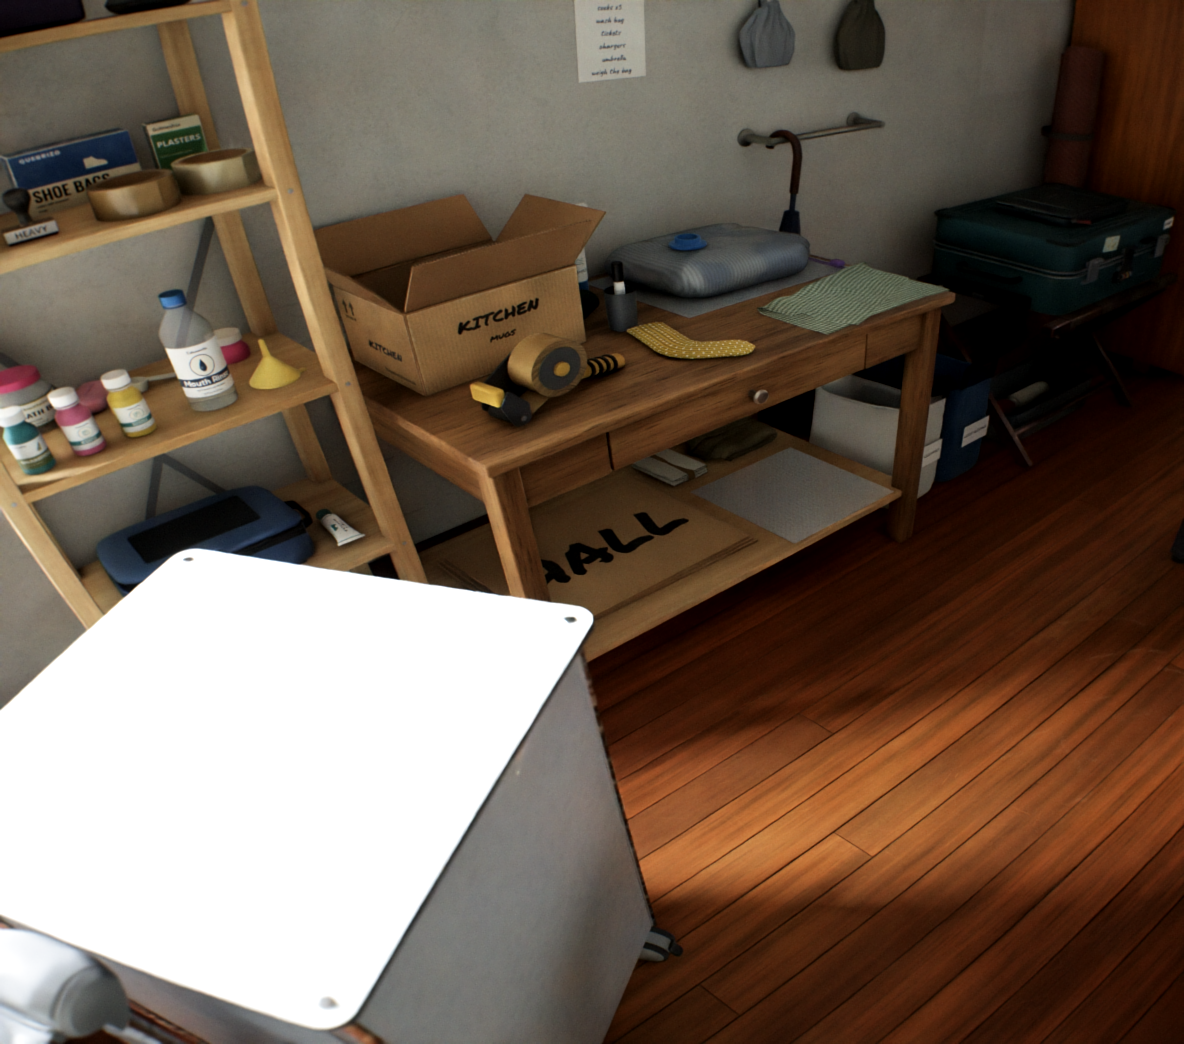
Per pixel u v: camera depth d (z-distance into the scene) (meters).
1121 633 1.968
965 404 2.285
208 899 0.570
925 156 2.413
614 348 1.588
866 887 1.459
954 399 2.262
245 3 0.919
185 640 0.793
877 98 2.173
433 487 1.949
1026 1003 1.269
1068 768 1.661
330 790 0.657
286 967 0.530
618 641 1.732
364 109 1.408
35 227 0.955
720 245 1.788
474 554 1.913
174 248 1.332
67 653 0.774
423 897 0.582
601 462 1.455
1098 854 1.498
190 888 0.576
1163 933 1.359
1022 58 2.447
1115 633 1.968
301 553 1.464
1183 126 2.436
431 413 1.402
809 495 2.126
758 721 1.775
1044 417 2.591
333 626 0.812
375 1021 0.569
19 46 0.790
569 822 0.902
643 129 1.797
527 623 0.817
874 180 2.335
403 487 1.896
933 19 2.137
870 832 1.553
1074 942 1.356
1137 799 1.594
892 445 2.220
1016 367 2.816
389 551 1.526
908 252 2.595
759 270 1.775
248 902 0.570
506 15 1.466
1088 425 2.728
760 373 1.545
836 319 1.681
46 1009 0.477
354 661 0.775
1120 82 2.479
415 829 0.630
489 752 0.693
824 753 1.706
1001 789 1.625
